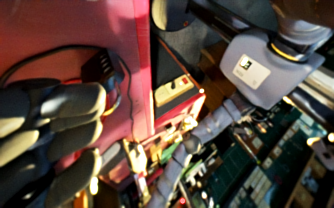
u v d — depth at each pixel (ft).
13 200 0.205
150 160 3.364
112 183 2.844
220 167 9.118
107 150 1.447
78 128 0.236
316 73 1.907
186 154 2.179
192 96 3.001
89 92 0.176
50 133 0.199
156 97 2.790
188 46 6.470
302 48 1.438
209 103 8.571
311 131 11.425
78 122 0.211
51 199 0.210
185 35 5.850
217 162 8.131
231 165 9.252
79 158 0.243
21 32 0.528
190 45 6.516
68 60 0.685
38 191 0.209
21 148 0.173
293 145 10.541
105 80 0.621
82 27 0.631
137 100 1.266
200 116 9.510
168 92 2.908
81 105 0.169
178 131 3.458
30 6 0.498
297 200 7.962
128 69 0.936
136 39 0.848
